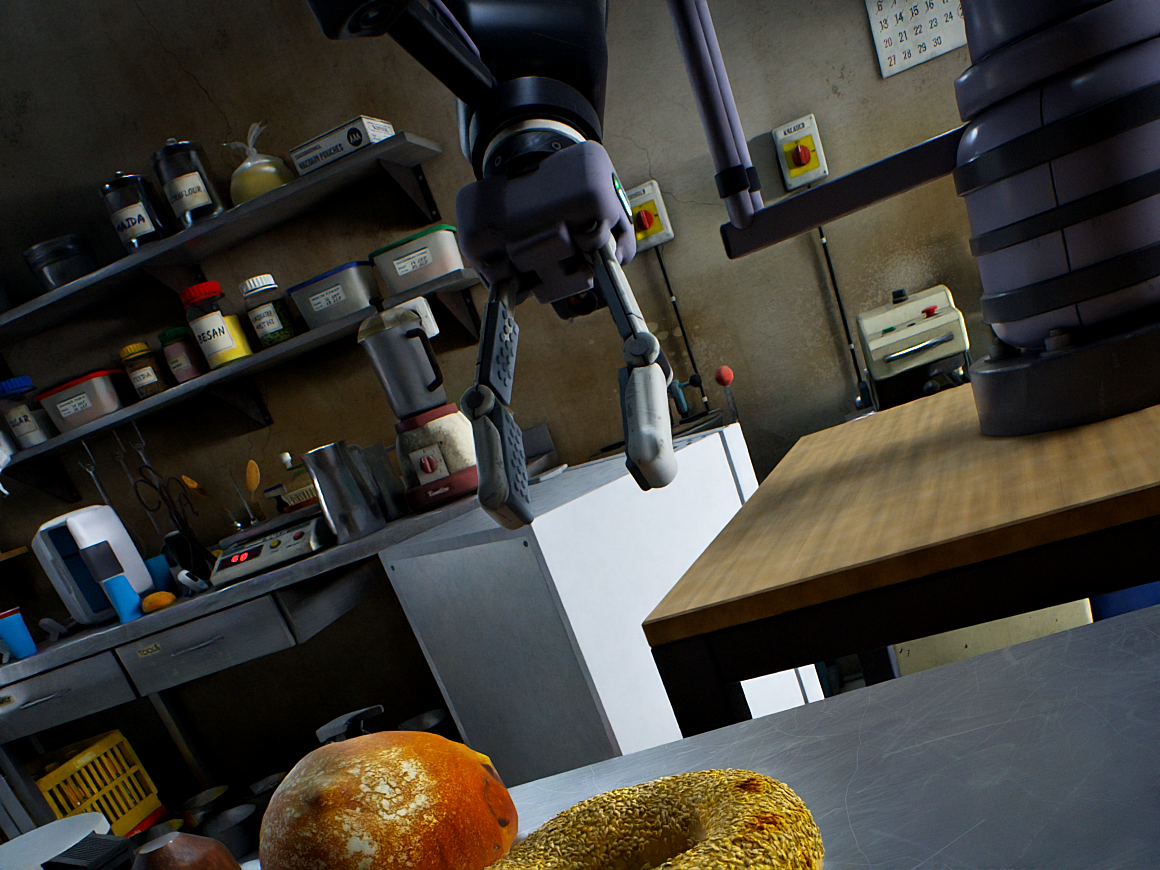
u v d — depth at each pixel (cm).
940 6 236.6
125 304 283.6
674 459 33.1
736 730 45.8
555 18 35.5
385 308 254.7
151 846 30.8
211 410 293.2
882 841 32.9
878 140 249.1
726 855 27.2
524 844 32.8
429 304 271.8
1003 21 63.9
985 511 57.2
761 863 27.2
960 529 55.6
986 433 76.3
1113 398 66.9
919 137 248.0
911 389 244.6
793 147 246.2
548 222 34.5
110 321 285.9
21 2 256.1
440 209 265.5
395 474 250.1
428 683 321.4
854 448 92.0
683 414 265.5
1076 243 65.6
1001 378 71.3
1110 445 61.0
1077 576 54.1
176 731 331.7
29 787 272.4
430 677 320.5
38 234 278.4
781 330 268.9
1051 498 55.0
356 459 245.5
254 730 334.9
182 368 271.6
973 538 54.3
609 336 273.9
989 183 67.2
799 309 266.3
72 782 299.9
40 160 270.7
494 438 34.0
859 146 250.0
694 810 31.3
